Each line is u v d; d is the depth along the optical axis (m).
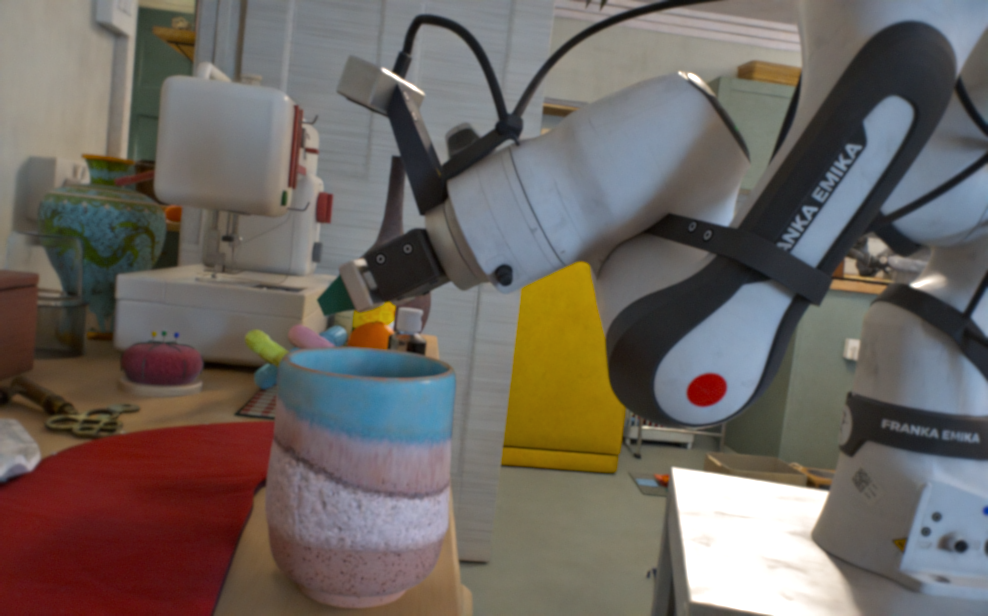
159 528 0.390
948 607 0.633
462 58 2.188
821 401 3.643
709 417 0.476
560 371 3.350
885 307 0.716
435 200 0.542
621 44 5.212
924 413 0.681
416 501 0.335
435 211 0.536
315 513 0.325
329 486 0.324
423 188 0.543
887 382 0.703
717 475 0.955
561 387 3.356
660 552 0.964
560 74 5.196
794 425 3.643
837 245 0.442
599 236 0.515
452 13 2.174
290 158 0.849
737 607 0.587
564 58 5.189
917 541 0.679
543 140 0.512
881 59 0.408
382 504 0.327
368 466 0.324
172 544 0.373
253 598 0.344
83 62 1.211
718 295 0.447
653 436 4.017
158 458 0.498
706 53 5.265
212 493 0.445
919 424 0.682
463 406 2.279
